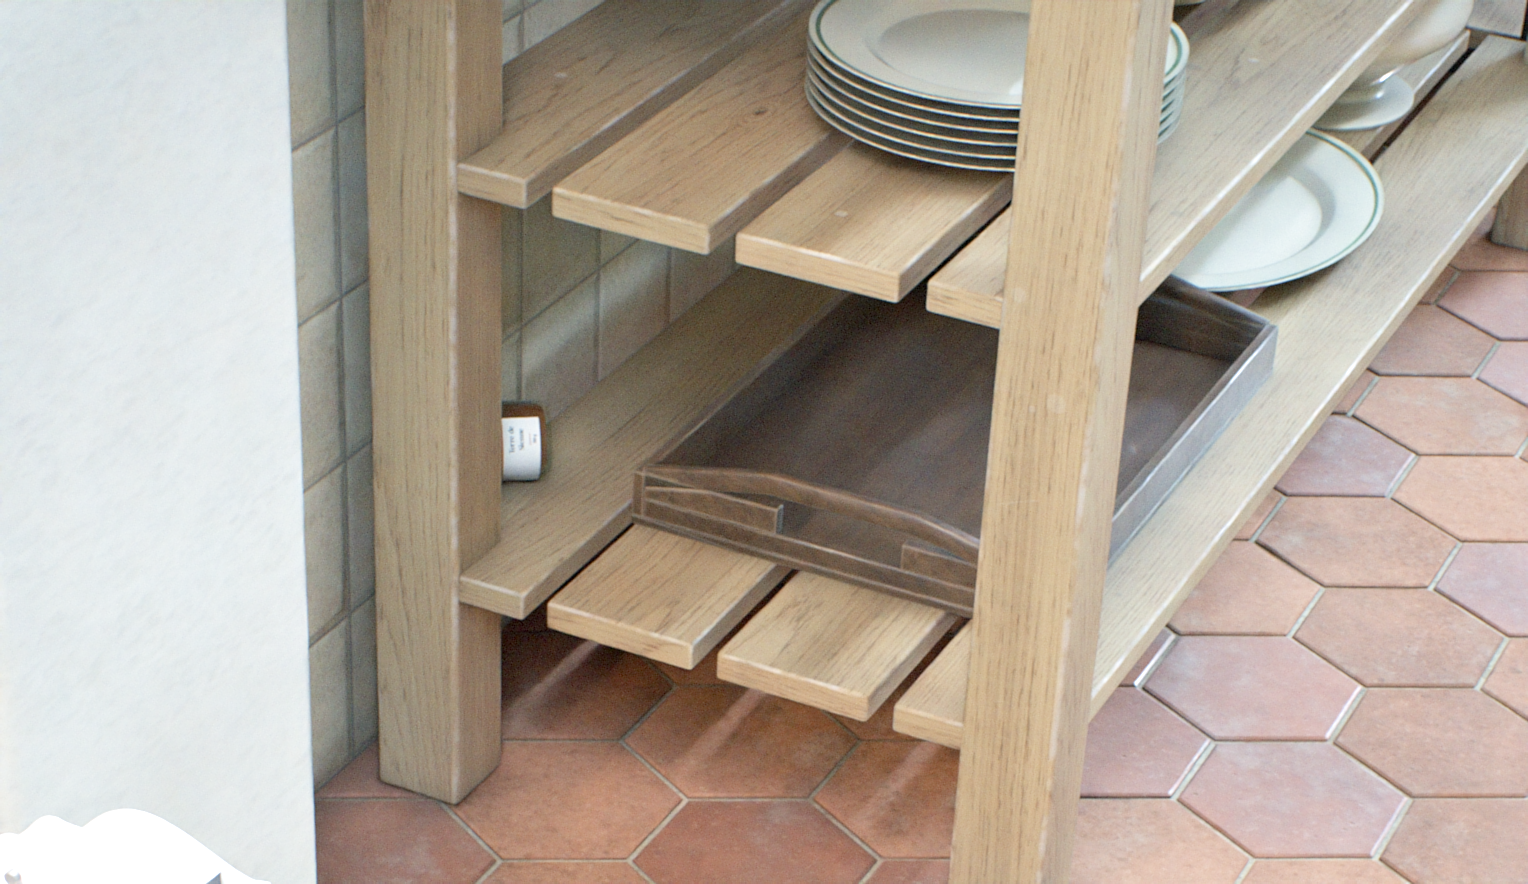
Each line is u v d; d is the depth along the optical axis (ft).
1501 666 9.153
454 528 7.840
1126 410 8.798
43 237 5.388
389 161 7.396
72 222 5.450
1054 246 6.786
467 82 7.282
